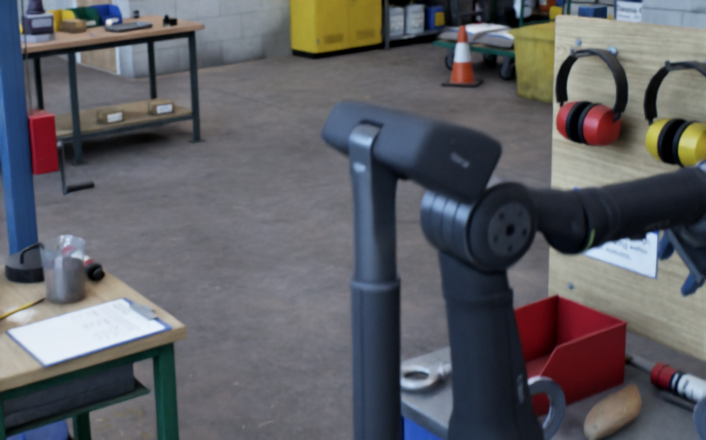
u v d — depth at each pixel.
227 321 4.408
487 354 1.167
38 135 2.964
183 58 10.232
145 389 2.444
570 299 2.200
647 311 2.034
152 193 6.288
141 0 9.904
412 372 2.020
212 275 4.930
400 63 10.023
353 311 1.109
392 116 1.052
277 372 3.930
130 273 5.016
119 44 7.045
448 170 1.017
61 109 8.829
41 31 6.849
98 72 10.482
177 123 8.072
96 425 3.620
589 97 2.077
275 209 5.852
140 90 9.445
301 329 4.289
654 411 1.854
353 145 1.074
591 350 1.896
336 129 1.109
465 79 8.829
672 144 1.812
